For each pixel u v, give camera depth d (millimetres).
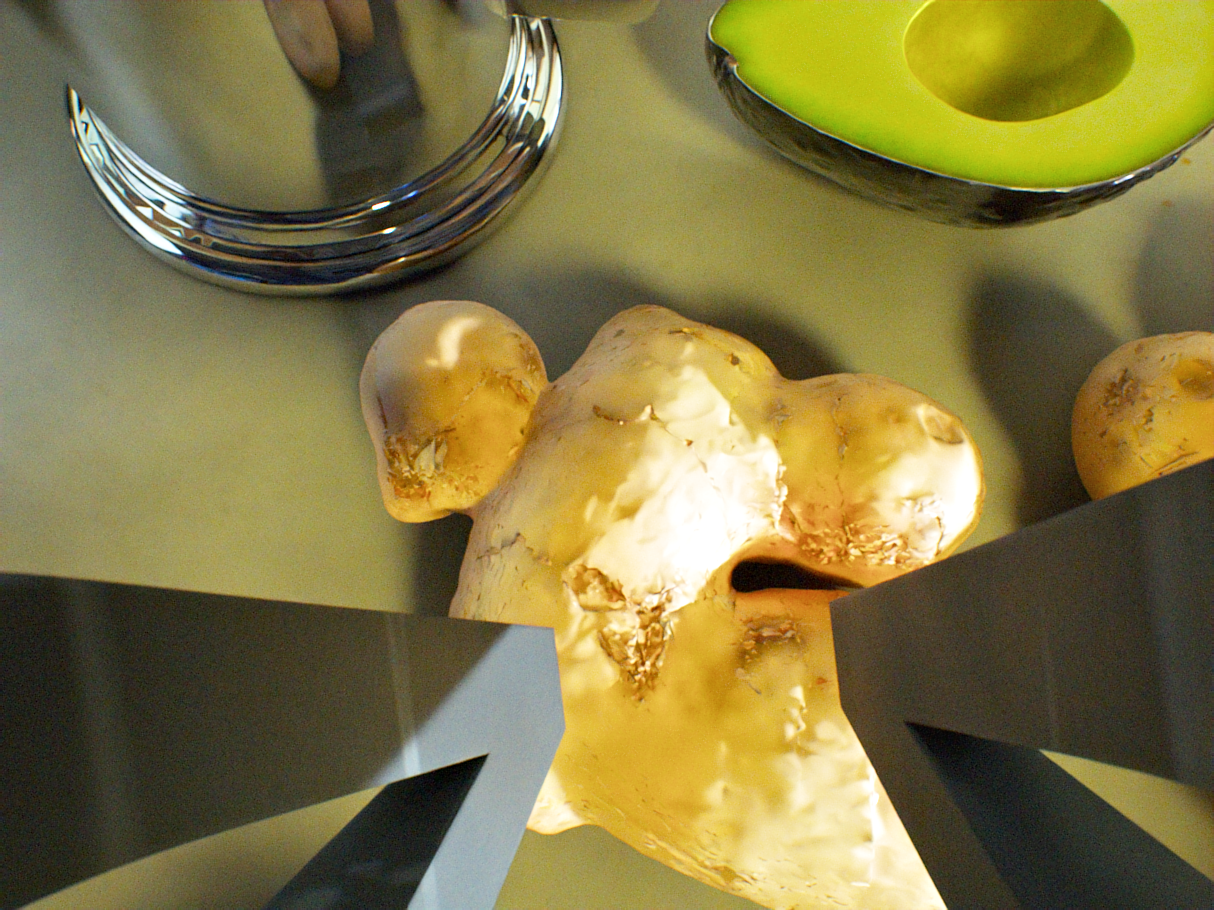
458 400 116
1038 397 159
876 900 100
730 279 166
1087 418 135
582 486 107
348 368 156
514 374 121
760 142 178
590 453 110
